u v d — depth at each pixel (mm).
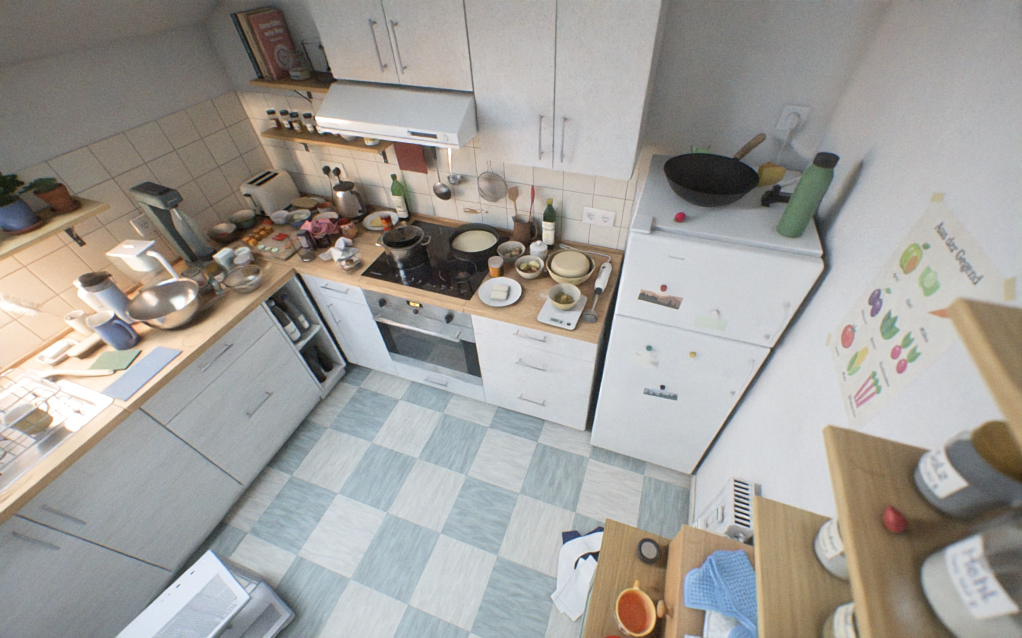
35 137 1508
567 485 2127
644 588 1048
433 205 2241
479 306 1791
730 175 1390
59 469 1307
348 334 2353
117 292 1644
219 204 2191
